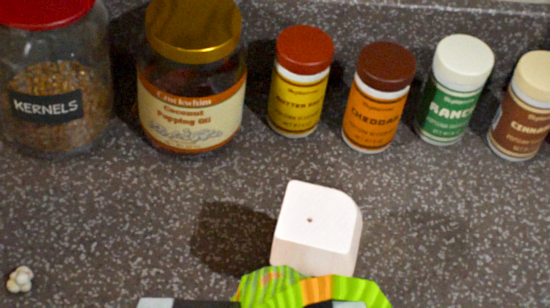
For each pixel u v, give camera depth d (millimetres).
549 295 713
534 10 783
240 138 786
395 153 792
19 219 710
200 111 711
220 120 731
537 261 733
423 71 837
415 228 742
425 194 766
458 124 777
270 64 827
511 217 759
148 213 726
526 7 784
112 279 683
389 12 776
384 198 759
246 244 716
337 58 822
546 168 799
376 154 790
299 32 735
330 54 722
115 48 808
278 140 789
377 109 737
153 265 695
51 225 709
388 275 710
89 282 680
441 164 790
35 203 721
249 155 775
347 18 781
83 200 728
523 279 720
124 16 777
